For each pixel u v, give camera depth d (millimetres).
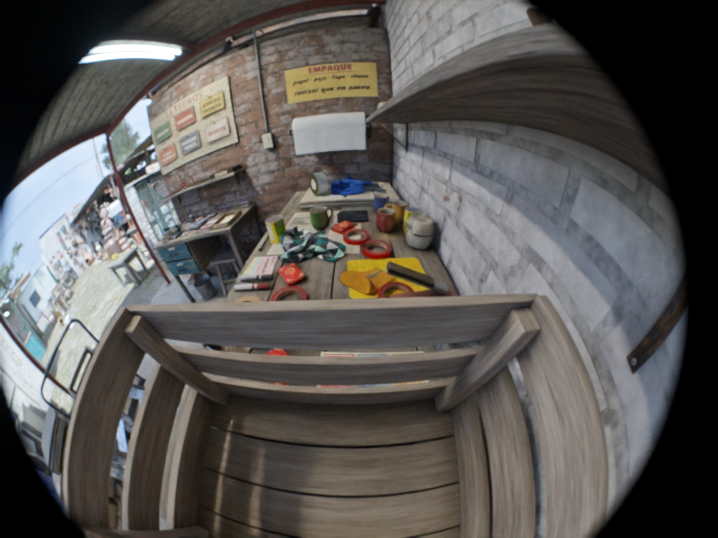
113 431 95
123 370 142
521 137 184
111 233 2925
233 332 176
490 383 196
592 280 115
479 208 398
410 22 250
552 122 76
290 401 337
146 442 141
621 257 60
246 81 799
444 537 130
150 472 121
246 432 296
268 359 221
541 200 195
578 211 121
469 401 248
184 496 155
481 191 371
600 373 87
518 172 228
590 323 118
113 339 135
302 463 260
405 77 600
